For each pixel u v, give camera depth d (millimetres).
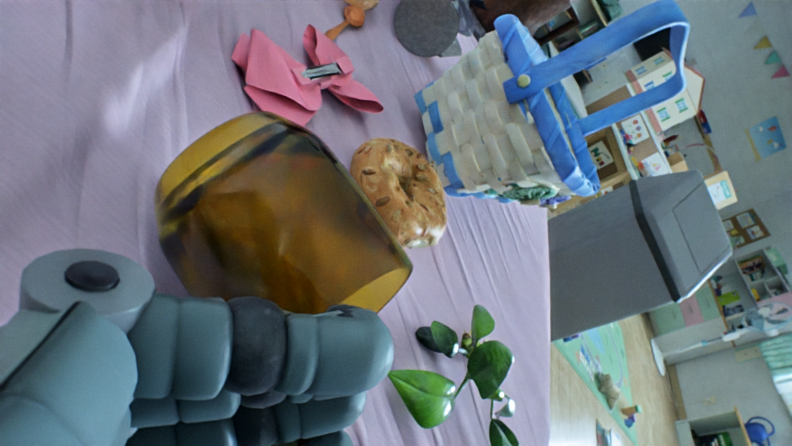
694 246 1295
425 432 246
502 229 468
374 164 277
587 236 1390
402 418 238
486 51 342
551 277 1476
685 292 1297
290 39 308
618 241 1332
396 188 283
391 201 273
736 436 3343
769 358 3303
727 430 3426
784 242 4335
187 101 213
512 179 340
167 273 168
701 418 3421
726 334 3508
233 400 58
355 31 397
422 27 448
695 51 4127
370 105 338
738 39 3931
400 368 254
